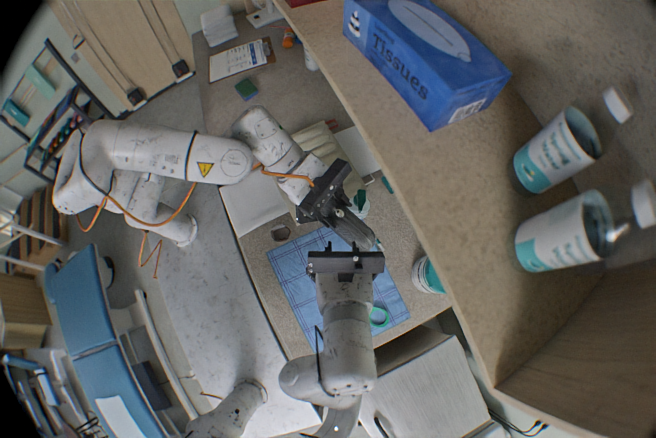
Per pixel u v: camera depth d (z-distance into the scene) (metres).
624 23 0.094
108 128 0.282
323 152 0.889
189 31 1.595
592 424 0.084
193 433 0.415
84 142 0.253
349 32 0.343
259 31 1.090
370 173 0.883
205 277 0.816
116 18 0.930
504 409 0.861
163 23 1.327
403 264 0.840
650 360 0.076
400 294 0.816
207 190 0.891
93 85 1.310
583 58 0.199
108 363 0.882
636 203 0.107
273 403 0.722
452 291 0.276
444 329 1.315
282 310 0.786
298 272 0.817
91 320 0.934
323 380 0.326
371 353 0.357
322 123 0.924
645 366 0.078
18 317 0.731
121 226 1.693
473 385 0.728
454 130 0.327
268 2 1.017
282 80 0.999
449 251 0.287
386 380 0.730
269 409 0.715
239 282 0.820
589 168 0.283
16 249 1.034
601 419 0.080
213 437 0.416
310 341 0.766
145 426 0.805
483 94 0.283
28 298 1.046
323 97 0.982
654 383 0.053
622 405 0.071
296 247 0.836
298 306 0.791
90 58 1.039
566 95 0.267
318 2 0.394
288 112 0.958
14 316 0.665
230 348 0.762
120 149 0.302
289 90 0.986
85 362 0.843
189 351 0.744
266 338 0.781
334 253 0.446
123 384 0.864
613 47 0.138
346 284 0.459
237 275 0.825
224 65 1.013
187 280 0.808
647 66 0.098
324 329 0.397
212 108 0.955
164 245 0.831
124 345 1.446
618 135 0.204
